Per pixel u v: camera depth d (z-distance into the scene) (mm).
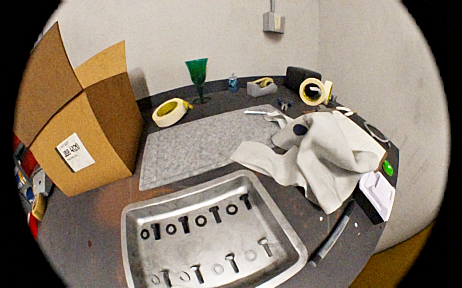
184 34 373
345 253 79
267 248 111
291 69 526
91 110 108
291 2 363
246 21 412
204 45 435
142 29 282
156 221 141
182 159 239
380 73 271
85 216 107
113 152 163
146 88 445
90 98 103
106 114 152
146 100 455
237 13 375
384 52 182
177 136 301
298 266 75
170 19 306
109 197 160
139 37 298
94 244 75
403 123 205
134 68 368
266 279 73
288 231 110
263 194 152
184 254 110
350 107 556
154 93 475
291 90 597
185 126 335
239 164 232
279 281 66
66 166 100
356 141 255
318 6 379
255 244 121
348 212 119
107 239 95
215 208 152
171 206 152
